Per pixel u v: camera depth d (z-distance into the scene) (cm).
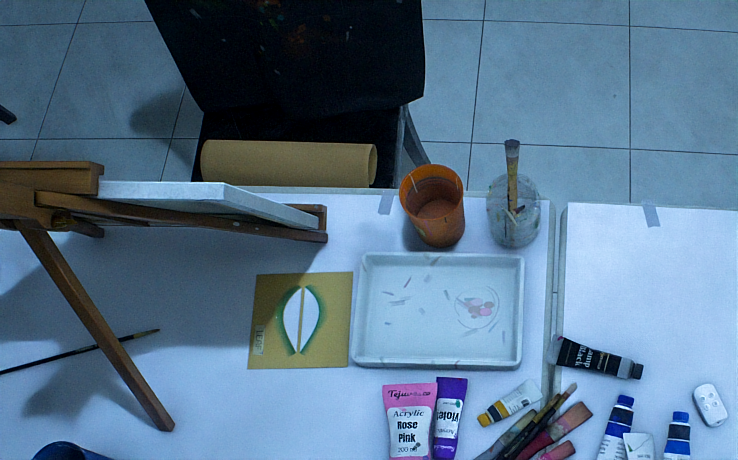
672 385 101.1
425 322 103.8
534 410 99.7
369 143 142.9
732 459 98.0
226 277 106.4
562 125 200.0
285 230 99.0
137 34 211.0
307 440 98.9
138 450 98.3
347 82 141.5
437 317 104.0
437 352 102.5
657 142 198.4
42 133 200.3
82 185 69.6
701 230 108.3
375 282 105.7
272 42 129.0
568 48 208.2
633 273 106.3
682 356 102.4
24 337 103.4
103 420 99.6
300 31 128.7
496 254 104.8
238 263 107.1
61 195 68.1
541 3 213.5
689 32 210.3
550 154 197.1
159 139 199.2
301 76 136.3
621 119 200.7
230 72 138.0
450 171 99.8
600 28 210.5
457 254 104.8
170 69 206.7
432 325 103.7
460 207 99.8
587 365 100.0
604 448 96.7
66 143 199.1
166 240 108.3
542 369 102.2
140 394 91.1
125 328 103.9
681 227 108.5
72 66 207.6
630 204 109.9
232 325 104.0
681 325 103.8
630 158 197.0
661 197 193.2
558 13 212.3
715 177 195.2
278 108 145.7
